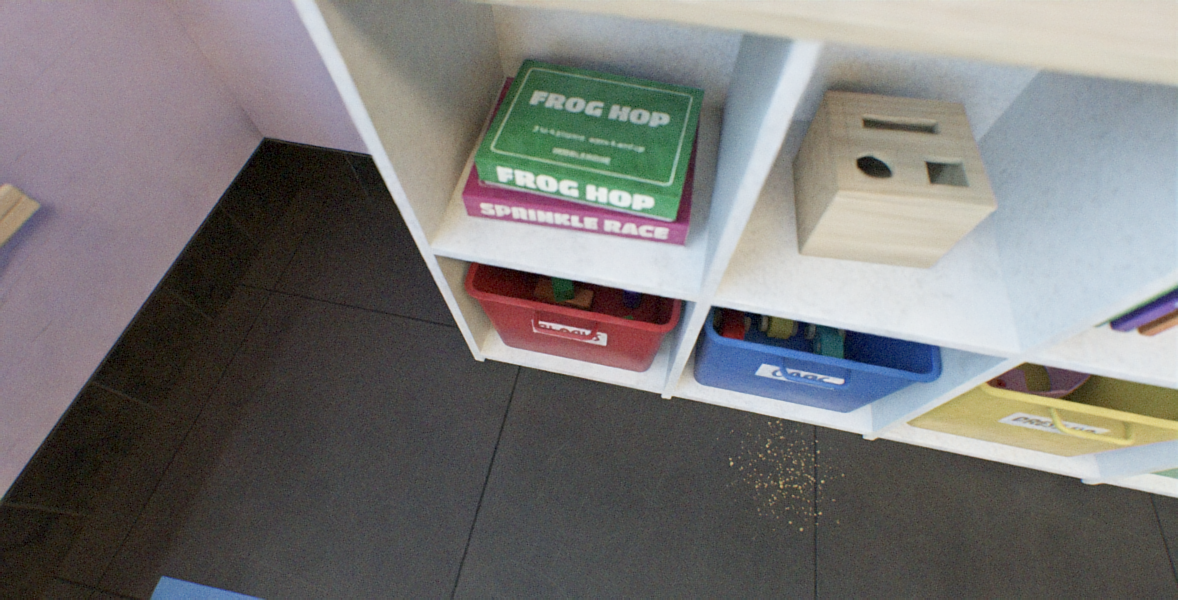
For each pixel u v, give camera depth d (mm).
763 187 747
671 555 894
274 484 955
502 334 962
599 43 774
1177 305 568
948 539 904
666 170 626
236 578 880
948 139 614
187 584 874
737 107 623
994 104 726
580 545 902
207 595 864
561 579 877
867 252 662
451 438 996
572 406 1026
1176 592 863
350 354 1084
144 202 927
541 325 876
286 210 1275
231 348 1092
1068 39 320
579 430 1002
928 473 959
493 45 792
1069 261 569
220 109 1047
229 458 979
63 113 780
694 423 1008
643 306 1065
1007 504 932
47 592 871
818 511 928
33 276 780
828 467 965
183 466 972
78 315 853
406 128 580
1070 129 602
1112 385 874
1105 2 339
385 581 877
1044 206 621
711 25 353
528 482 955
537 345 976
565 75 714
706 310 686
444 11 618
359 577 880
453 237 705
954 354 742
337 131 1102
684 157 636
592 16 739
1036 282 611
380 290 1160
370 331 1110
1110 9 335
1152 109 503
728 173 592
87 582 878
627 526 917
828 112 639
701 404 1026
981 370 679
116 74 843
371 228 1246
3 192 616
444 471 965
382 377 1058
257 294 1157
